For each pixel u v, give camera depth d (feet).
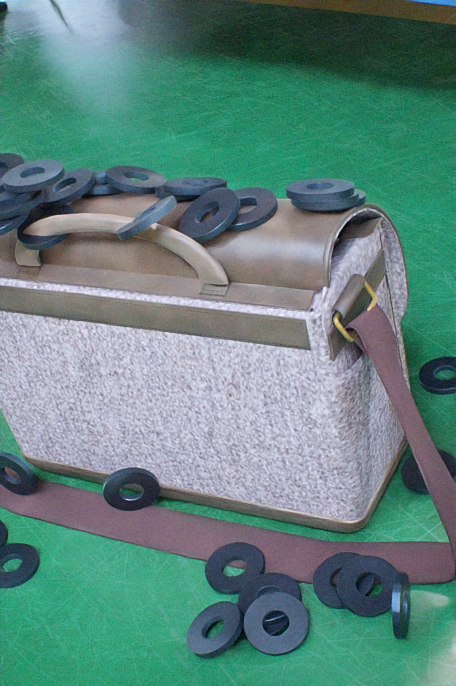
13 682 2.973
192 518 3.318
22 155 5.599
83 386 3.229
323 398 2.819
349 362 2.852
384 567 2.940
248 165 4.976
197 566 3.173
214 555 3.153
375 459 3.074
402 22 5.900
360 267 2.860
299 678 2.788
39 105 6.067
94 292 2.993
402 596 2.754
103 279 2.995
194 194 2.923
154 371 3.050
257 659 2.866
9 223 2.927
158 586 3.144
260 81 5.665
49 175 2.956
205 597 3.074
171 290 2.886
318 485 3.032
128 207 3.012
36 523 3.458
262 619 2.897
